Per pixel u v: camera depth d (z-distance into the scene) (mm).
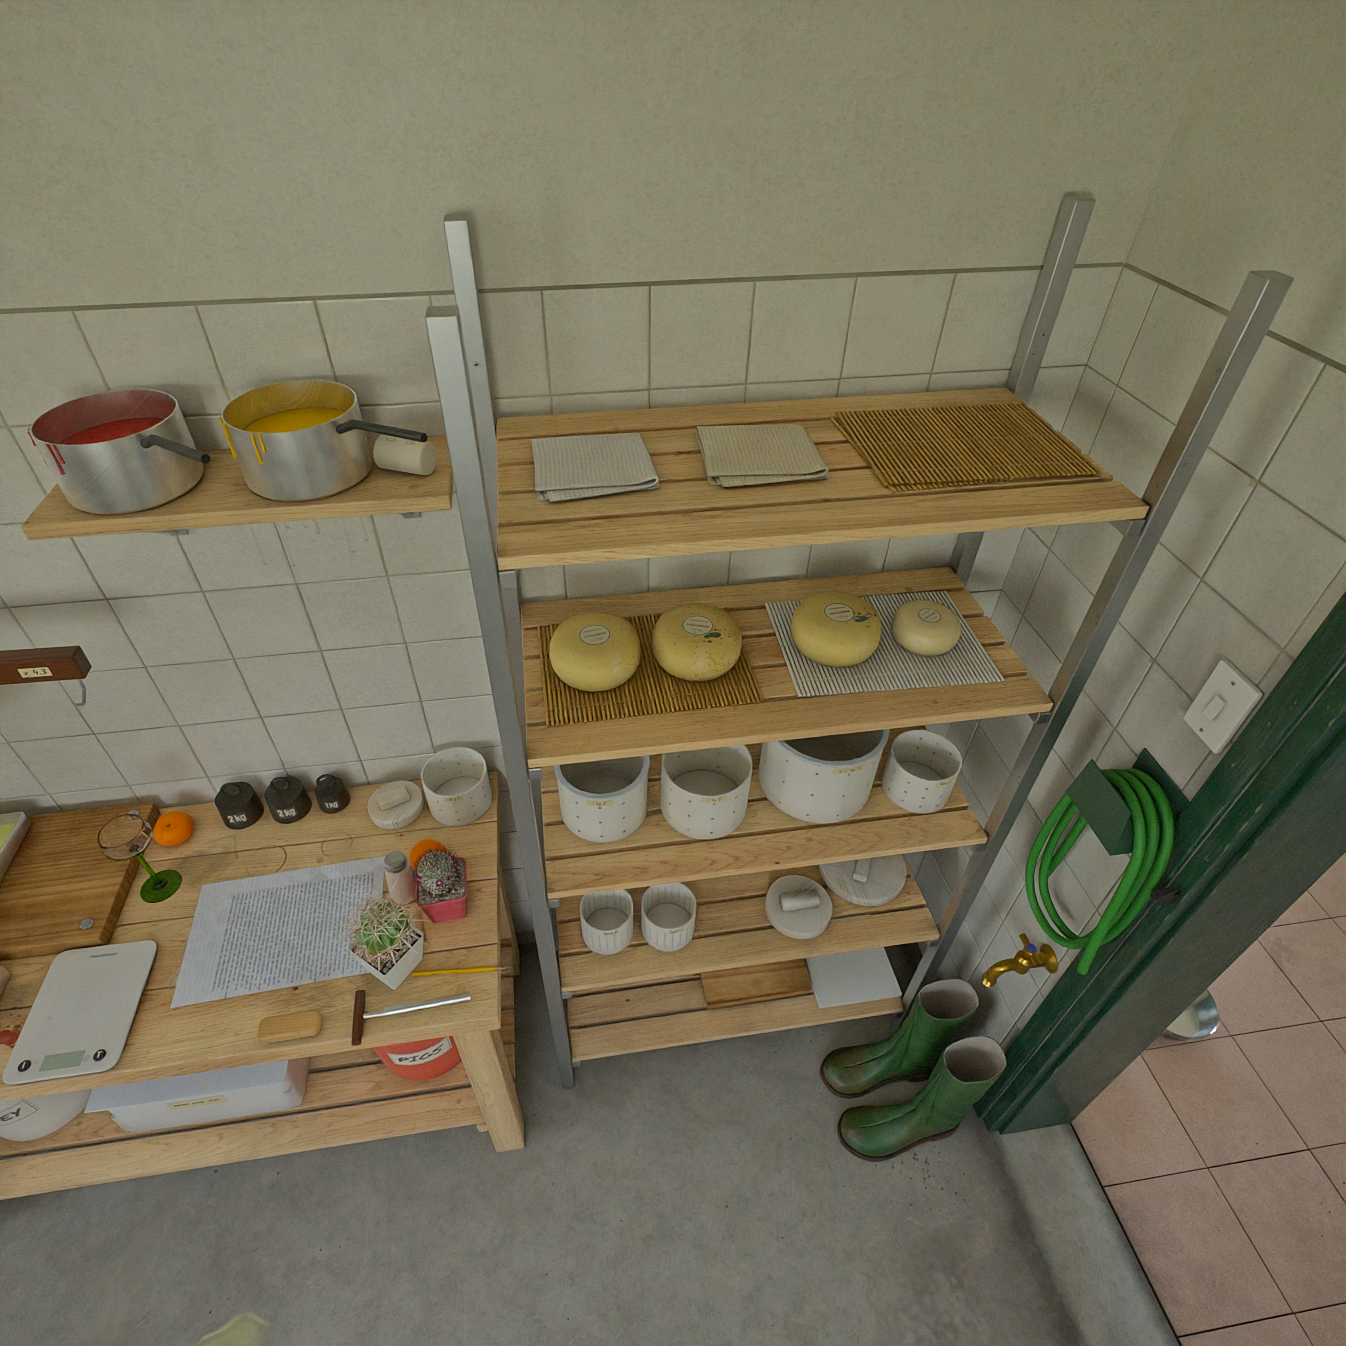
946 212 1094
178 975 1354
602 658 1190
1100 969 1387
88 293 1008
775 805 1502
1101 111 1038
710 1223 1713
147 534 1235
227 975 1352
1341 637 891
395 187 981
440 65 908
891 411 1177
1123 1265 1660
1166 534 1146
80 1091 1671
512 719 1059
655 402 1213
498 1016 1307
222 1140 1654
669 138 988
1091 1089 1706
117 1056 1237
